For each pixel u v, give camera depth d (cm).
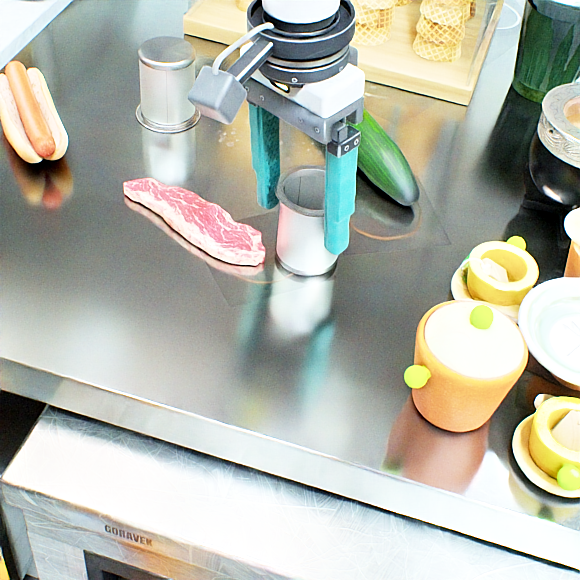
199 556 61.0
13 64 81.6
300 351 65.5
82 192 76.1
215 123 84.7
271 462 61.5
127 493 62.5
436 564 60.5
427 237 75.6
